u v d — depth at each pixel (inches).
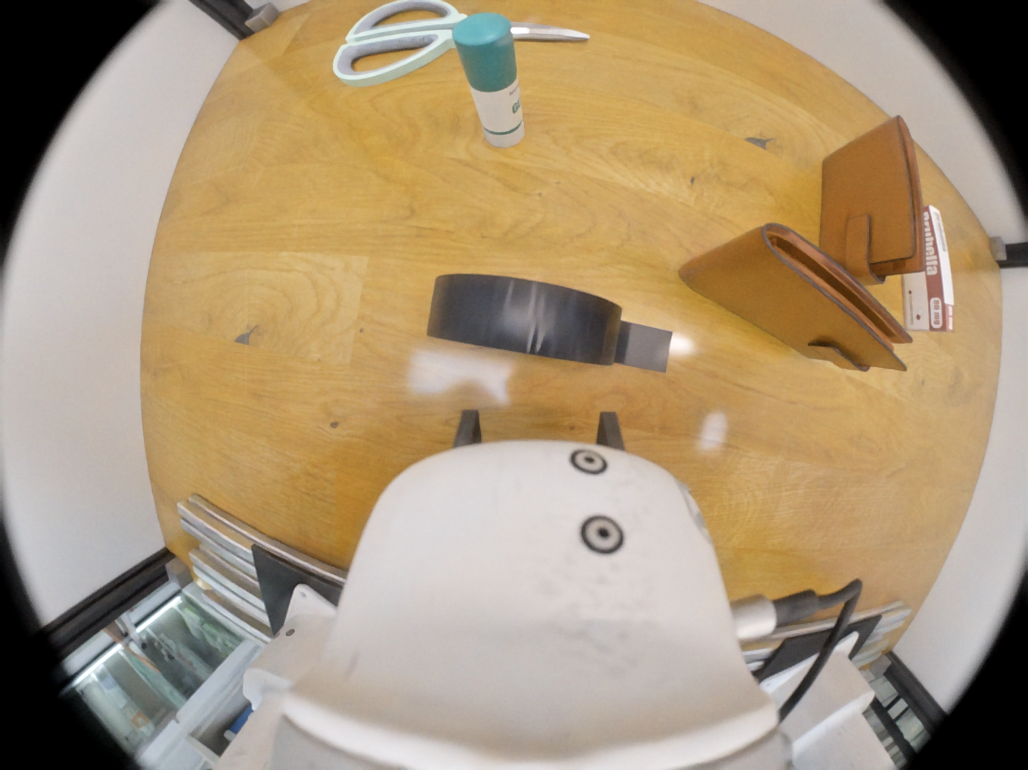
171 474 9.60
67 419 4.99
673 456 8.10
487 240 7.65
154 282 8.41
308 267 7.98
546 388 8.06
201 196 7.80
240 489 9.23
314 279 8.02
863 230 4.91
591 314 4.88
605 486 2.16
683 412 7.93
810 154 6.45
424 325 8.03
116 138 3.78
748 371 7.67
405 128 7.27
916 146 5.29
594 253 7.54
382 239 7.77
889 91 4.13
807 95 5.97
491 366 8.07
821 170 6.50
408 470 2.70
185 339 8.61
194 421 9.04
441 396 8.25
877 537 8.05
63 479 4.57
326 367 8.34
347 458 8.67
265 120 7.29
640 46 6.38
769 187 6.85
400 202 7.61
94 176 3.66
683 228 7.28
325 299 8.08
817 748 4.11
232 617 9.05
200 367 8.70
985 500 6.08
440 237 7.69
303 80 7.00
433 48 6.35
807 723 5.06
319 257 7.93
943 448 7.26
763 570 8.45
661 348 7.70
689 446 8.04
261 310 8.24
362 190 7.60
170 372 8.87
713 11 5.66
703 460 8.07
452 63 6.85
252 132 7.37
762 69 6.03
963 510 7.46
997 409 6.16
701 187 7.06
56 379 4.33
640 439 8.09
